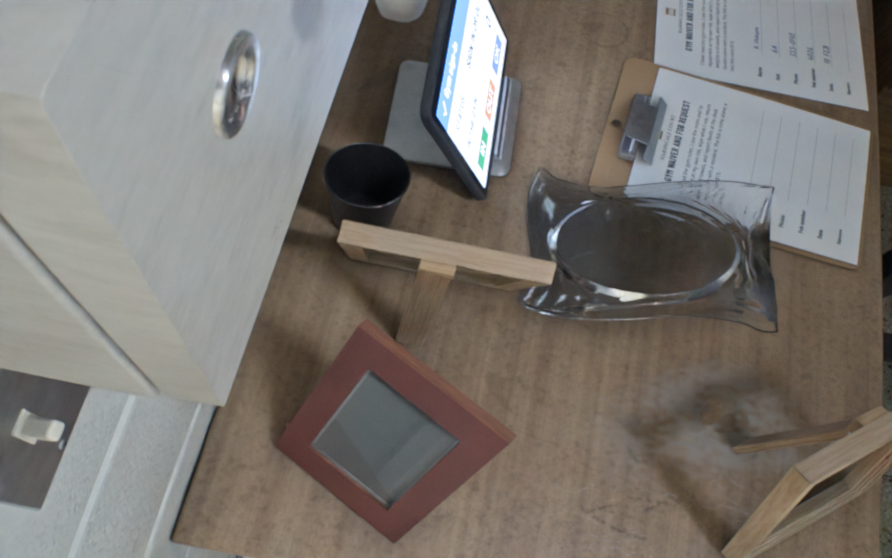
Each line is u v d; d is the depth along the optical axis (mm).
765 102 976
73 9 89
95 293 152
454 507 736
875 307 888
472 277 811
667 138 933
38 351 210
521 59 957
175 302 162
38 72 86
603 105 947
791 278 888
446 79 747
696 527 761
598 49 980
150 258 138
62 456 384
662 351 830
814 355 853
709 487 778
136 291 146
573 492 758
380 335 590
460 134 779
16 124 91
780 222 909
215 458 724
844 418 828
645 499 765
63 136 93
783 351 850
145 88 114
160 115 124
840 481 780
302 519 713
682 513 764
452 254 612
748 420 812
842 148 965
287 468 729
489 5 874
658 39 999
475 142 820
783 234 903
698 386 820
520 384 793
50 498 382
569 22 991
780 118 970
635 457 780
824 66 1024
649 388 811
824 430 664
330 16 250
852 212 929
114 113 106
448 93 751
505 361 801
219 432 733
